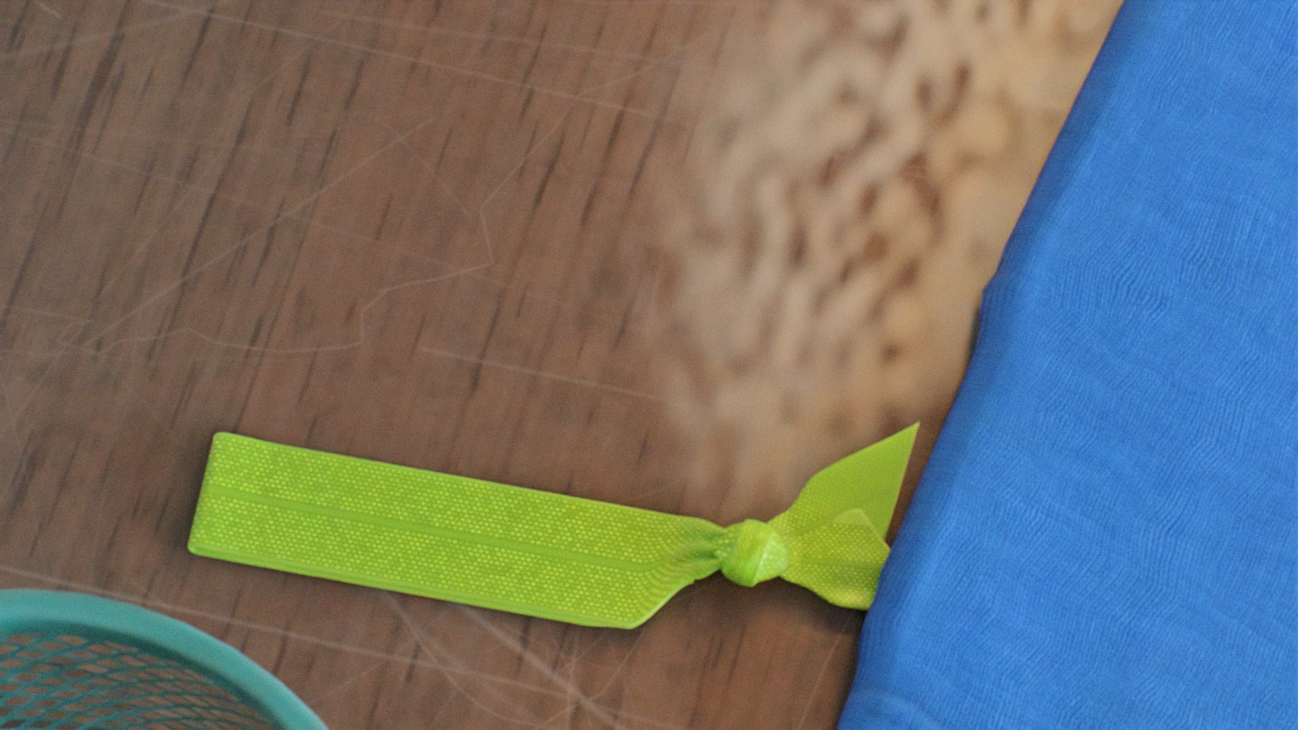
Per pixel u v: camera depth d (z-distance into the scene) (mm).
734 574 392
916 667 387
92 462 402
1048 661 388
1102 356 402
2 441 403
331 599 396
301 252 411
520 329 408
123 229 412
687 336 408
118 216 413
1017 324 403
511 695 392
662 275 411
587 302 409
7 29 421
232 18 422
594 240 412
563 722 391
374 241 412
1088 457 397
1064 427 399
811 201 414
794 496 401
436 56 420
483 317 408
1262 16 418
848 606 394
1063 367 401
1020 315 403
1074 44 422
